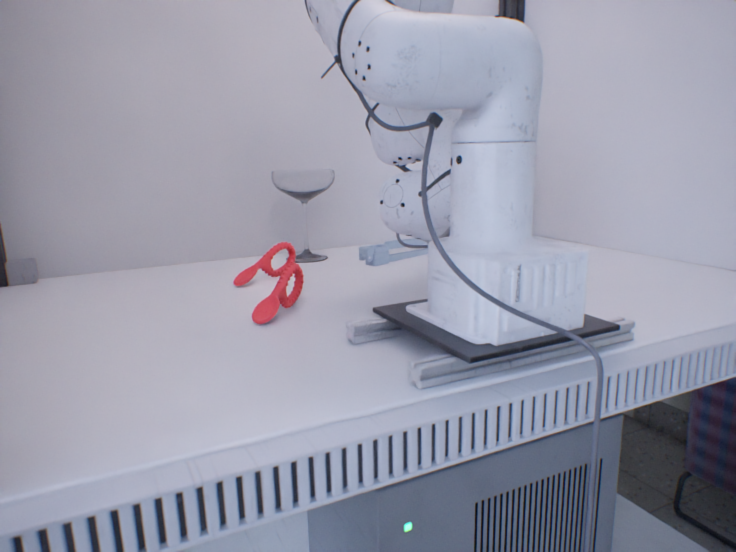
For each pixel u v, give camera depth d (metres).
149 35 0.932
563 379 0.495
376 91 0.487
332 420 0.426
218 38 0.980
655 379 0.544
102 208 0.953
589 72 1.070
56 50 0.880
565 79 1.124
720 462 1.327
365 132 1.136
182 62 0.962
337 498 0.404
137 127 0.952
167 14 0.938
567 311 0.526
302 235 1.121
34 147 0.893
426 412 0.439
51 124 0.897
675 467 1.624
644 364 0.527
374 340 0.597
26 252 0.917
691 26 0.886
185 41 0.958
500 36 0.485
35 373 0.528
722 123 0.862
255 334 0.625
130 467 0.367
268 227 1.087
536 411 0.479
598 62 1.049
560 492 0.788
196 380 0.504
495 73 0.488
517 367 0.516
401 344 0.583
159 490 0.346
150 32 0.932
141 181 0.971
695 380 0.575
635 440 1.776
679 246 0.950
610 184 1.059
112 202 0.958
